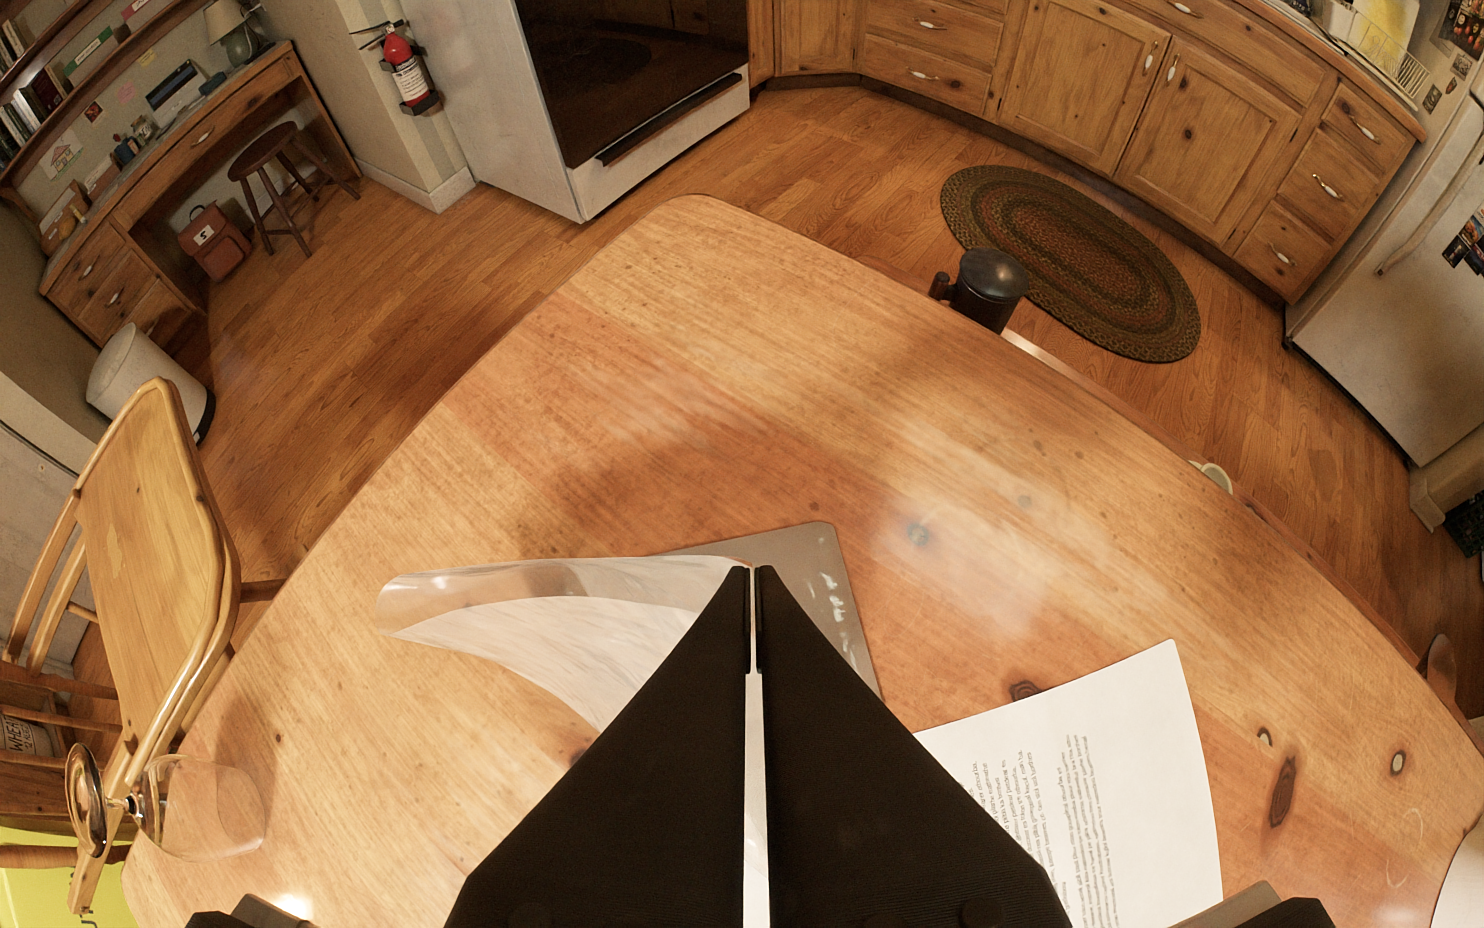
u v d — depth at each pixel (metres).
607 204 1.474
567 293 0.400
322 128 1.665
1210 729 0.236
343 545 0.318
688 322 0.379
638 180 1.513
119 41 0.741
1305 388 1.180
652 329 0.379
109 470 0.367
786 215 1.499
